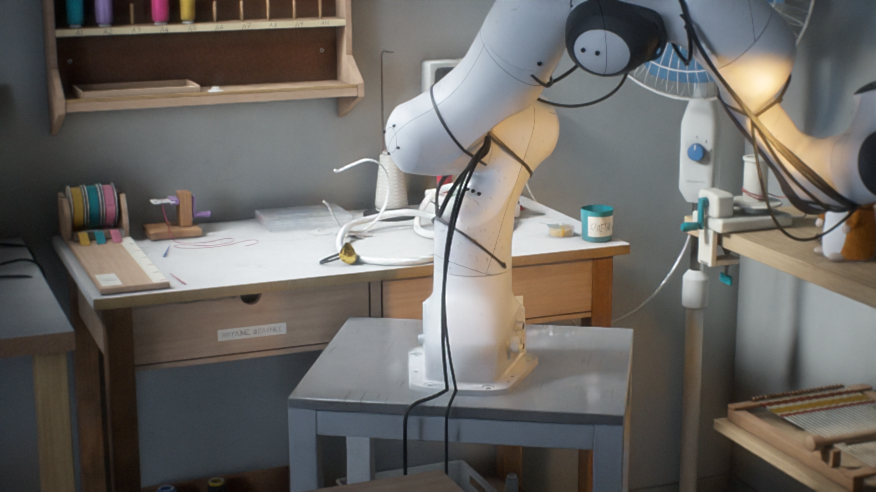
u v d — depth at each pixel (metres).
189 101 2.525
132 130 2.624
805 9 2.878
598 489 1.968
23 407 2.659
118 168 2.630
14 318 2.108
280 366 2.828
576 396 2.008
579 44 1.777
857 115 1.924
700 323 2.870
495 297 2.079
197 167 2.683
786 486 3.086
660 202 3.066
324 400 1.999
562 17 1.846
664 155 3.045
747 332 3.169
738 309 3.194
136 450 2.303
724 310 3.185
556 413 1.952
